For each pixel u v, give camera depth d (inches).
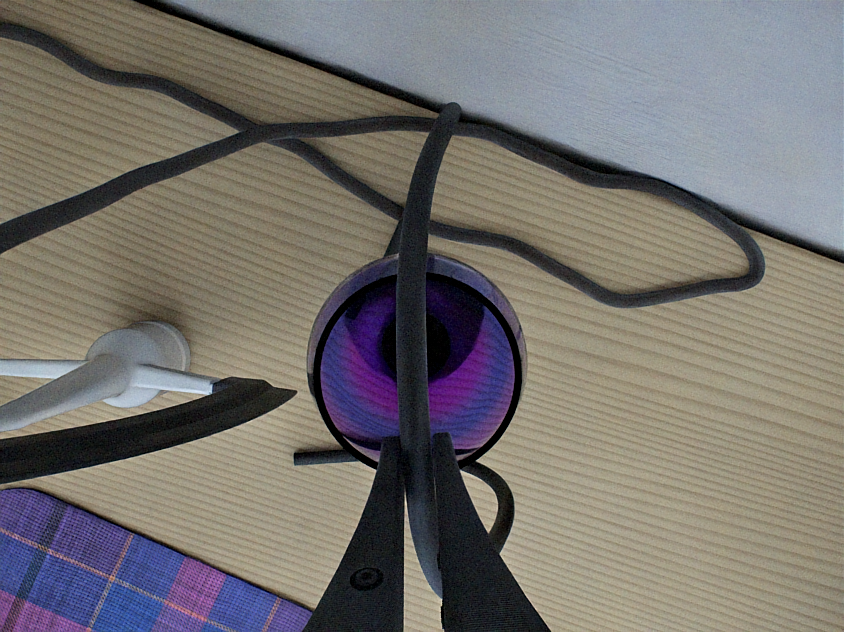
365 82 12.60
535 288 12.12
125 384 10.21
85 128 11.81
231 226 11.98
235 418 8.45
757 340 12.24
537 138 12.09
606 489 12.45
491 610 3.43
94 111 11.79
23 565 12.38
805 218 10.89
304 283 12.08
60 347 12.14
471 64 9.14
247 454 12.33
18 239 6.70
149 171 8.84
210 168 11.89
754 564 12.60
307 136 11.49
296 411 12.27
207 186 11.92
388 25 8.76
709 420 12.35
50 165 11.86
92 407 12.23
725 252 12.10
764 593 12.65
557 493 12.45
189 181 11.91
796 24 5.17
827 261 12.14
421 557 5.43
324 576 12.54
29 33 11.43
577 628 12.67
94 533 12.34
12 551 12.36
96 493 12.37
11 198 11.90
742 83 6.60
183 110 11.80
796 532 12.55
